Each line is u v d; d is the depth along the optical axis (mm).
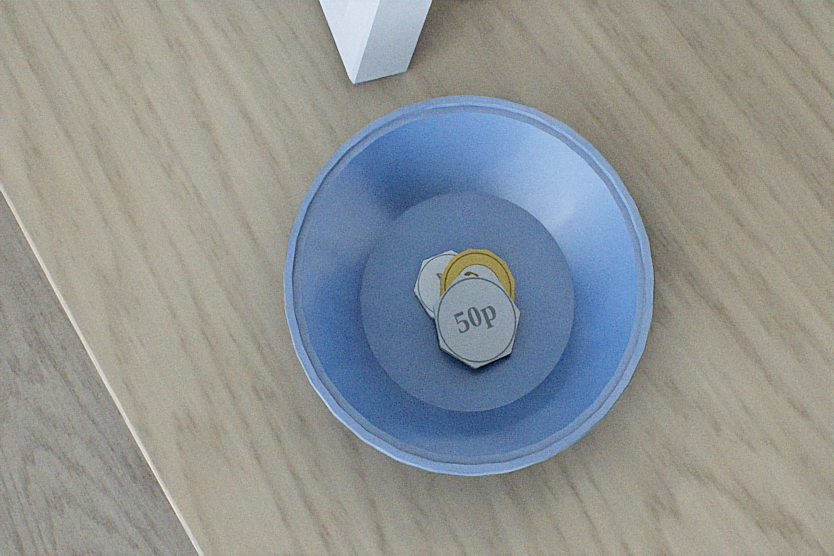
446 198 435
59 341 953
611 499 408
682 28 461
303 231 413
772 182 442
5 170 445
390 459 412
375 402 402
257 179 443
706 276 431
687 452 412
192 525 406
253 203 440
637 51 458
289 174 444
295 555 403
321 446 414
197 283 432
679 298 429
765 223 437
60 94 454
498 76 455
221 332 426
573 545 403
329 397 395
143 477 921
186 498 409
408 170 430
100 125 450
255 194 442
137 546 905
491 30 461
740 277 431
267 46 460
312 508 408
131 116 451
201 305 429
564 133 423
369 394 404
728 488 409
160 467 412
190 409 418
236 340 425
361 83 455
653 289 405
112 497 916
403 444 391
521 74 455
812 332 425
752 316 427
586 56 458
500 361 417
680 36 460
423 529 405
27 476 921
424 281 424
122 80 456
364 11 423
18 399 939
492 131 428
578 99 452
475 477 410
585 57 457
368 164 424
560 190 427
